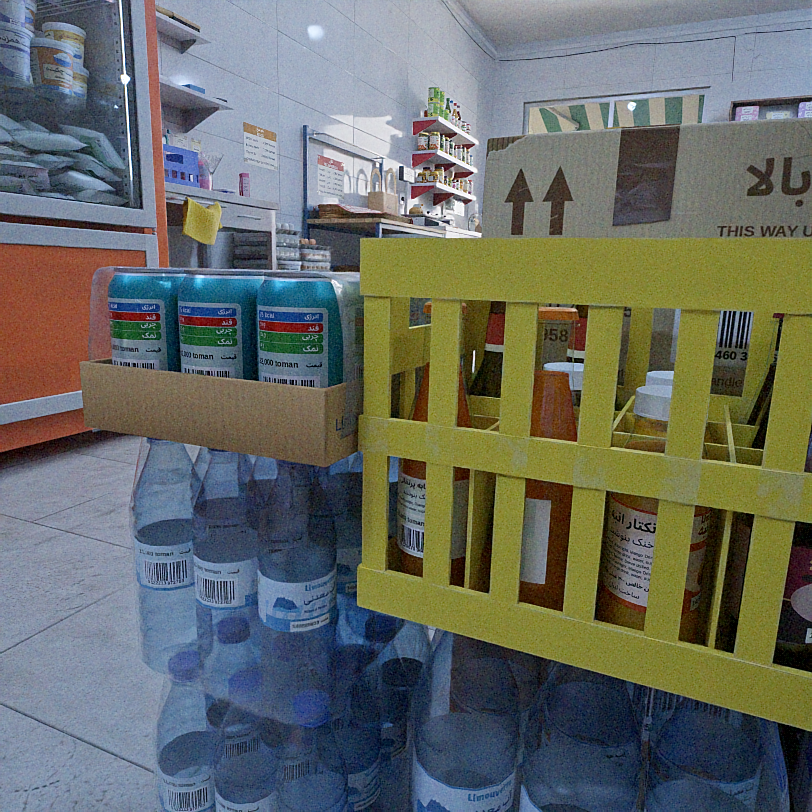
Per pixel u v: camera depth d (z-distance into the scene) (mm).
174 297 456
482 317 594
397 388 479
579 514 364
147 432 453
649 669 361
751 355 505
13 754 715
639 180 557
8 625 970
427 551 412
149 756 718
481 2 5936
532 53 6934
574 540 368
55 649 913
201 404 427
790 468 313
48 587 1086
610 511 386
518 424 370
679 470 335
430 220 4894
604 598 394
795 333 302
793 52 5986
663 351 576
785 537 320
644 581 367
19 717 773
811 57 5937
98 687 833
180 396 434
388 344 397
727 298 311
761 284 304
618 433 419
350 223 3938
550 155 584
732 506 327
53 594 1064
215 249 3333
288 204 3873
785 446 313
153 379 441
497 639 400
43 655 898
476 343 596
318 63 4000
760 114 6171
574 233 587
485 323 594
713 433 459
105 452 1879
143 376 445
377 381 405
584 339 507
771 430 314
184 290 427
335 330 405
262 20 3475
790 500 315
